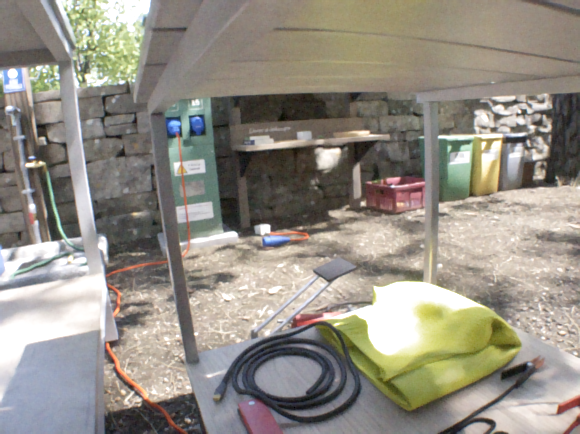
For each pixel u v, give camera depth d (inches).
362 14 7.61
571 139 112.41
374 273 58.32
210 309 50.32
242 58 11.83
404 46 11.16
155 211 89.69
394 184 106.42
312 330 27.64
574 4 6.43
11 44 30.04
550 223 75.49
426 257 31.51
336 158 105.64
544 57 12.74
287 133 91.39
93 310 30.58
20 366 22.28
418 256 63.83
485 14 7.46
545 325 38.29
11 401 18.80
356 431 17.50
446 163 99.72
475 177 106.84
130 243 85.38
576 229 69.79
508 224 77.73
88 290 35.00
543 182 123.47
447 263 59.45
